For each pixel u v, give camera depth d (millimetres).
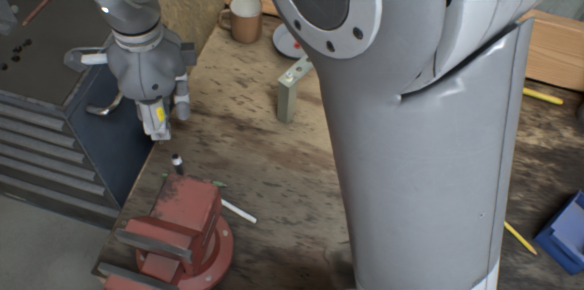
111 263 908
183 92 726
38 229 1883
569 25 1052
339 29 164
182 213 821
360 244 264
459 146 190
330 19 165
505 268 938
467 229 225
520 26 165
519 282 923
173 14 1381
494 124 189
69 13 1216
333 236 960
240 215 974
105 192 1426
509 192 1031
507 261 946
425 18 139
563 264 934
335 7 159
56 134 1169
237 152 1053
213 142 1064
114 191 1425
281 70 1184
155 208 823
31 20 1195
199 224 812
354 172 223
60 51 1146
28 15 1207
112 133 1318
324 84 203
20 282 1767
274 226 965
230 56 1200
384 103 180
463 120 181
